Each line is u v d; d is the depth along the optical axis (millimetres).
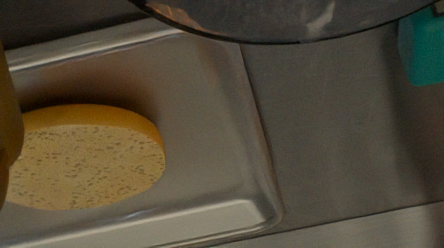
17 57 323
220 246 584
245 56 369
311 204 543
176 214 511
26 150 376
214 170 471
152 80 374
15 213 485
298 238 576
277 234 581
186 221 511
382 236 565
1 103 101
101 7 323
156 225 513
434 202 573
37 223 503
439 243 555
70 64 353
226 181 487
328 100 417
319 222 576
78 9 322
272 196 459
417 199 563
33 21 324
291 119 430
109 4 322
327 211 559
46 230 515
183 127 419
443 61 342
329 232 574
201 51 357
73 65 354
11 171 393
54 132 365
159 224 513
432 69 346
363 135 460
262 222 503
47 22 326
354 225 573
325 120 437
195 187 488
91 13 325
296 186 512
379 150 481
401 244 560
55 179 407
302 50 372
